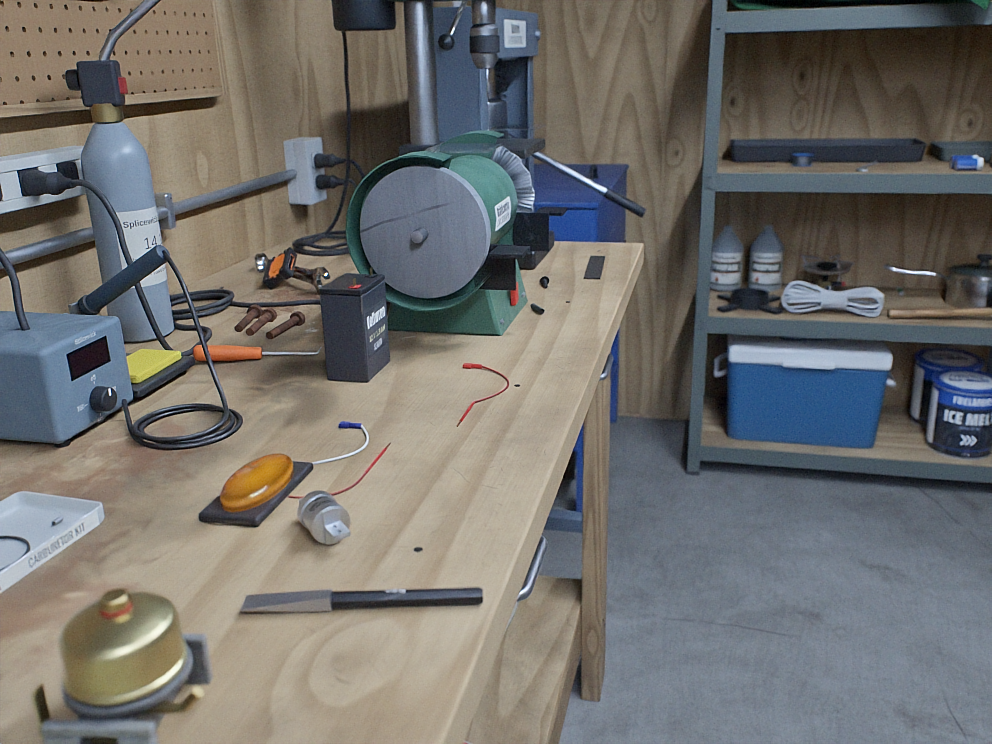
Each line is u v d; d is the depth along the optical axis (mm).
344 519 642
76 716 482
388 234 1025
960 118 2622
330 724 471
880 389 2563
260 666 517
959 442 2546
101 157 1028
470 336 1099
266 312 1174
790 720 1738
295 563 620
